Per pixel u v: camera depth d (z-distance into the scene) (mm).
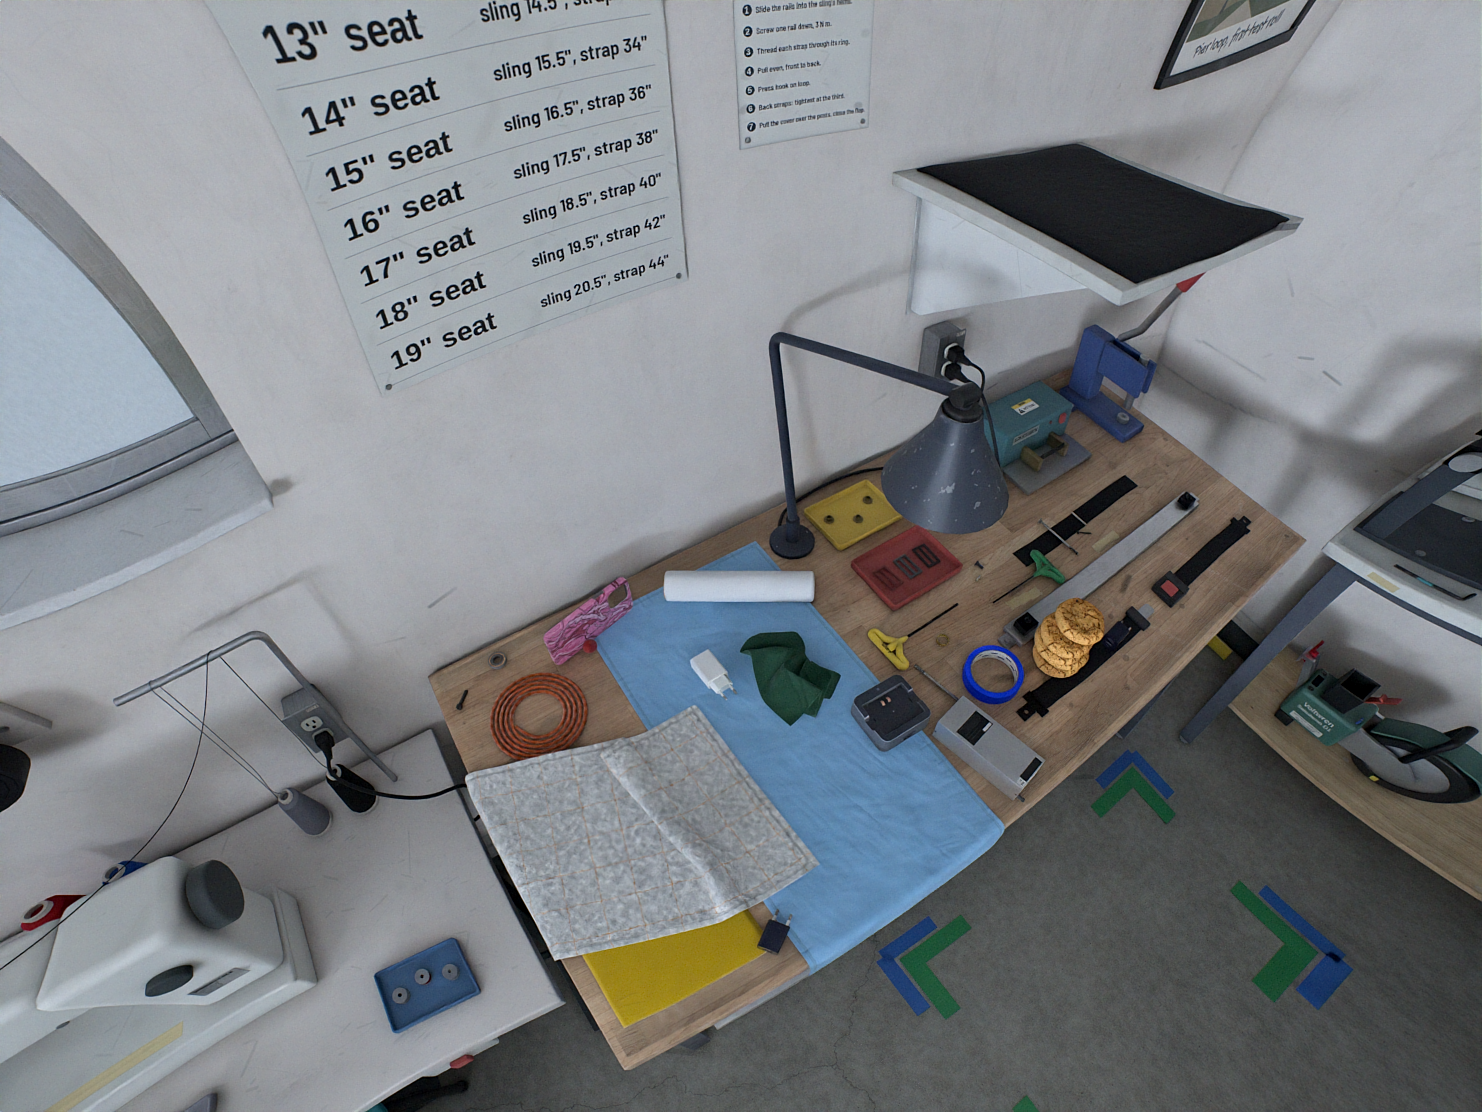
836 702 1096
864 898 897
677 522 1265
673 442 1133
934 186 942
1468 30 1203
